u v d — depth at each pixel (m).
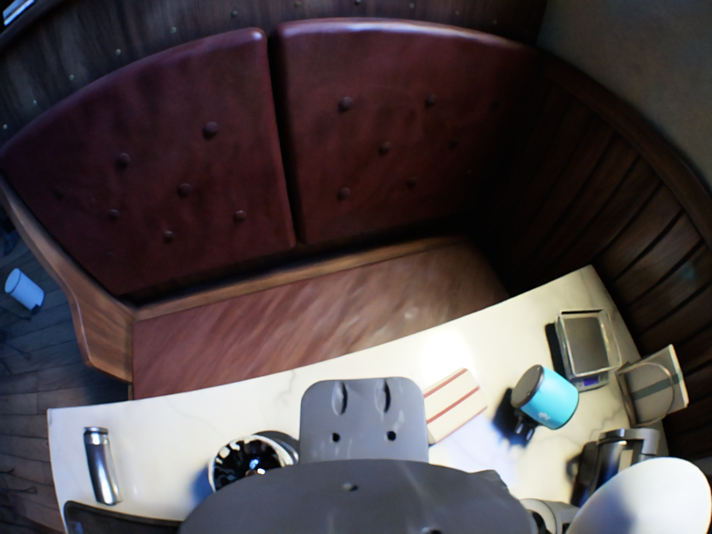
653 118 0.235
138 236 0.486
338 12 0.316
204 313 0.694
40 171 0.273
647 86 0.215
